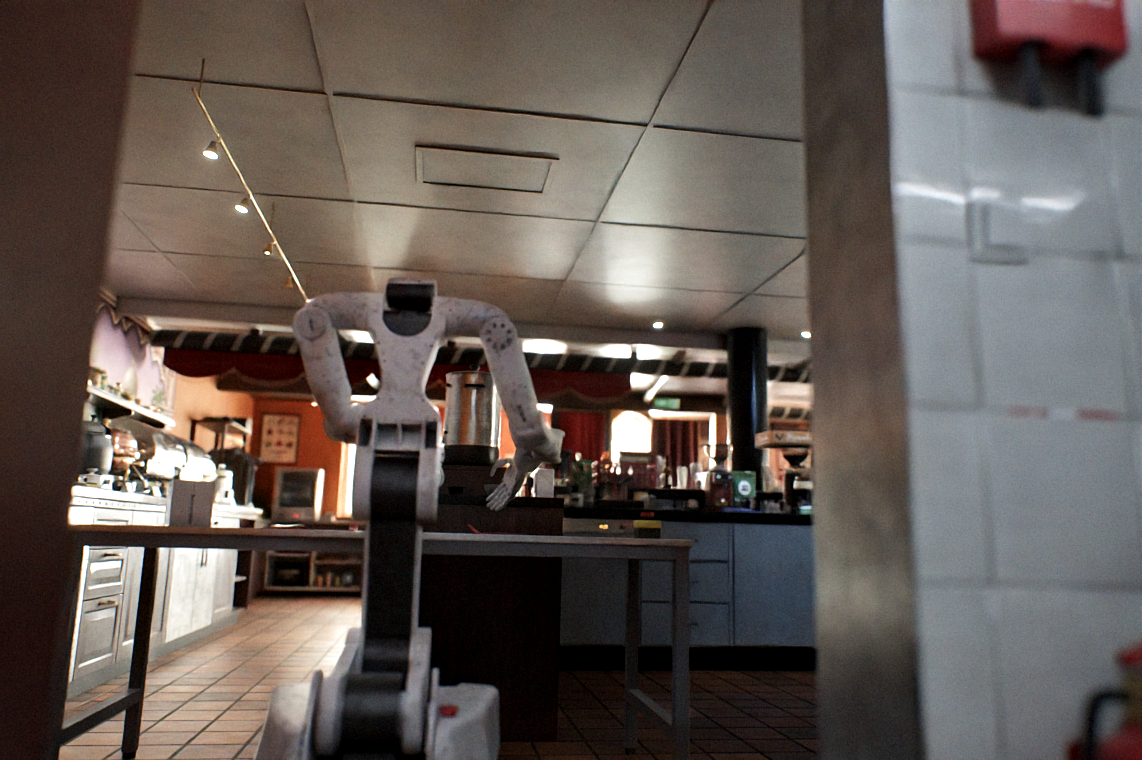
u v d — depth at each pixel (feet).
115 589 13.257
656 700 13.386
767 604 16.718
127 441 15.503
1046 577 3.271
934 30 3.631
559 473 17.307
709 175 12.350
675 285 17.741
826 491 3.930
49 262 2.939
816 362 4.108
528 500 11.027
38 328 2.886
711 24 8.734
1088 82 3.540
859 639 3.557
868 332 3.621
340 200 13.648
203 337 22.174
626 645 10.269
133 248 16.284
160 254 16.554
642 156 11.793
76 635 11.875
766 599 16.732
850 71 3.919
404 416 6.835
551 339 21.078
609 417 30.837
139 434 16.536
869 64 3.741
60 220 3.002
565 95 10.216
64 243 3.039
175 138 11.619
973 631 3.188
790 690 14.611
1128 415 3.453
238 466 26.276
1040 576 3.268
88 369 3.278
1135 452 3.434
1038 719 3.167
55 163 2.948
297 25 8.940
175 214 14.451
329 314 7.036
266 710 11.898
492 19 8.747
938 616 3.177
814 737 11.117
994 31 3.500
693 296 18.508
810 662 16.882
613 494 17.418
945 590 3.199
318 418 35.081
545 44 9.167
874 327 3.573
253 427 34.619
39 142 2.834
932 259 3.436
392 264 16.843
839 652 3.723
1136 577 3.331
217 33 9.123
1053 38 3.501
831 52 4.129
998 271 3.474
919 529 3.225
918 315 3.382
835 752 3.710
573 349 24.057
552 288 18.188
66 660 7.413
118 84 3.423
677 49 9.196
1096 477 3.380
